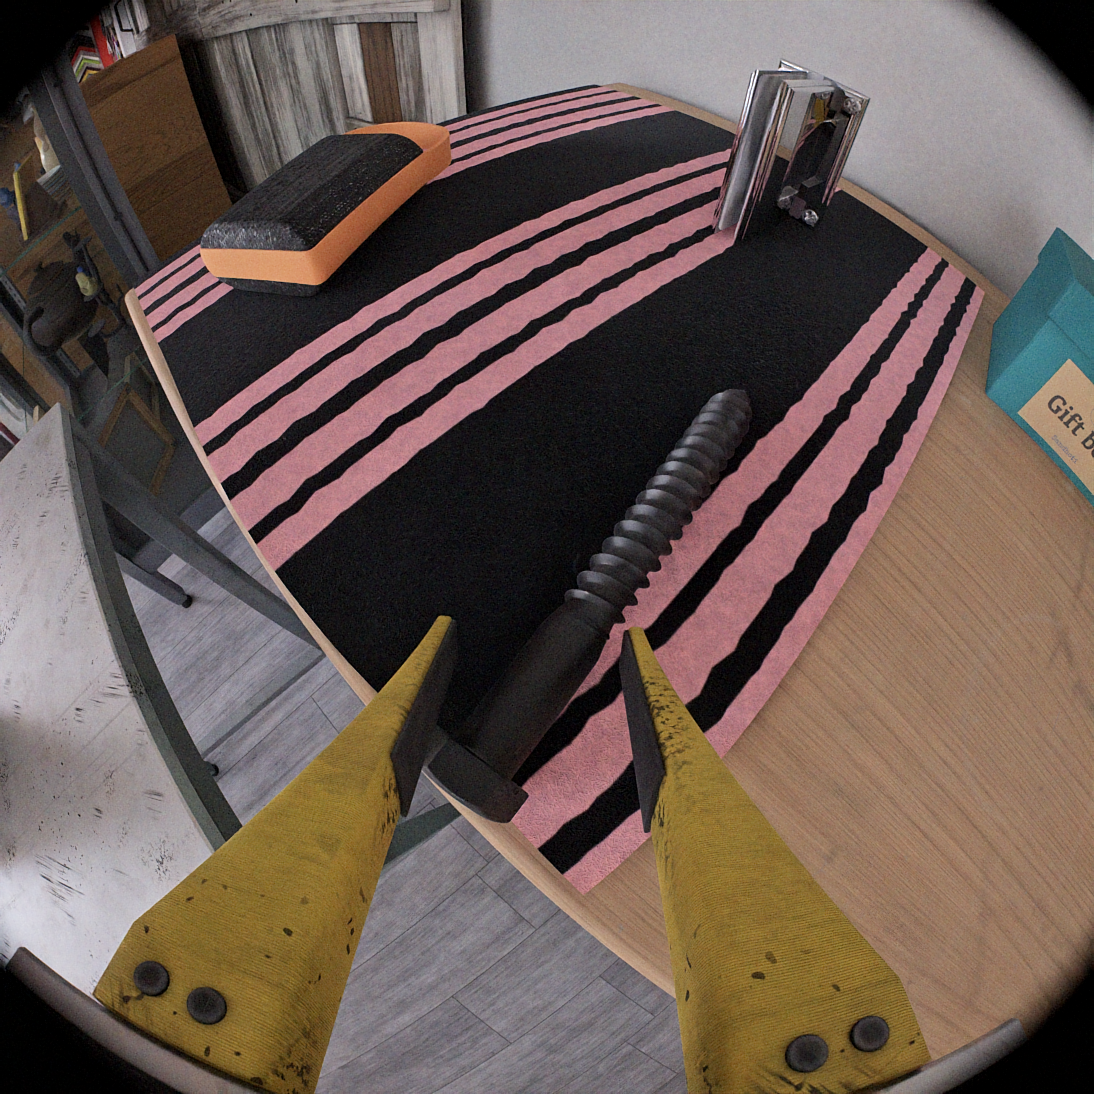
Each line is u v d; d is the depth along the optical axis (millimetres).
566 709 125
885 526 155
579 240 207
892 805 116
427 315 183
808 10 200
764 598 139
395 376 169
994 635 138
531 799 116
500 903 786
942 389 183
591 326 182
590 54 356
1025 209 196
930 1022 80
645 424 163
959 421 180
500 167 241
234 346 178
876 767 121
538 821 114
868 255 225
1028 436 181
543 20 346
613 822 114
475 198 224
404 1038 641
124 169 768
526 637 133
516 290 190
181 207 994
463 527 146
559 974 725
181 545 438
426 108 502
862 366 183
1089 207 150
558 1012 687
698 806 63
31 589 199
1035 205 187
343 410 163
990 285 243
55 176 406
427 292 189
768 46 248
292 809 57
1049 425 167
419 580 139
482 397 166
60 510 222
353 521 145
